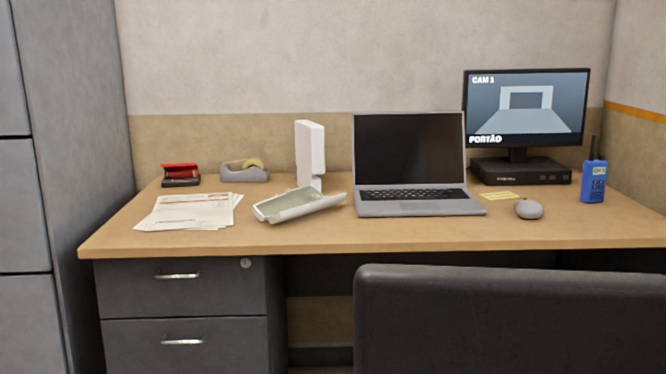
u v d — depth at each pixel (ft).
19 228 4.359
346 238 4.323
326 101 6.164
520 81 5.679
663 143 5.169
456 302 2.338
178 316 4.548
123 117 6.024
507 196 5.325
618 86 5.932
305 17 5.926
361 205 4.948
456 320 2.359
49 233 4.431
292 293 6.658
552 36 6.035
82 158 4.987
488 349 2.378
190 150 6.272
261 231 4.497
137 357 4.598
